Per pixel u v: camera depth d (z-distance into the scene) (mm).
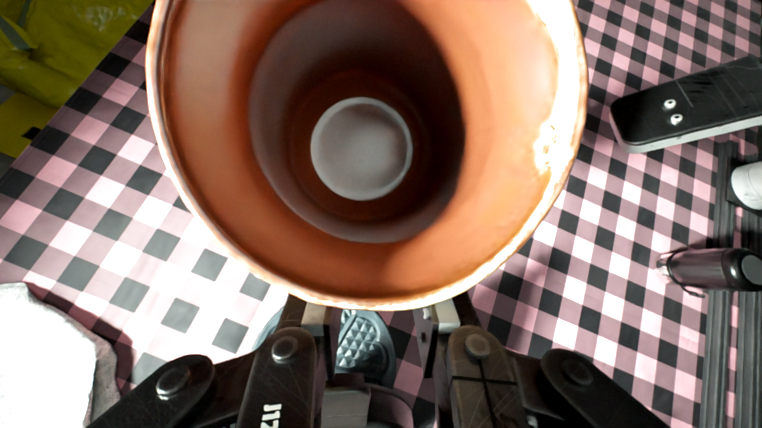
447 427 63
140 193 421
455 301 77
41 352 348
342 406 195
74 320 362
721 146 598
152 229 412
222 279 409
